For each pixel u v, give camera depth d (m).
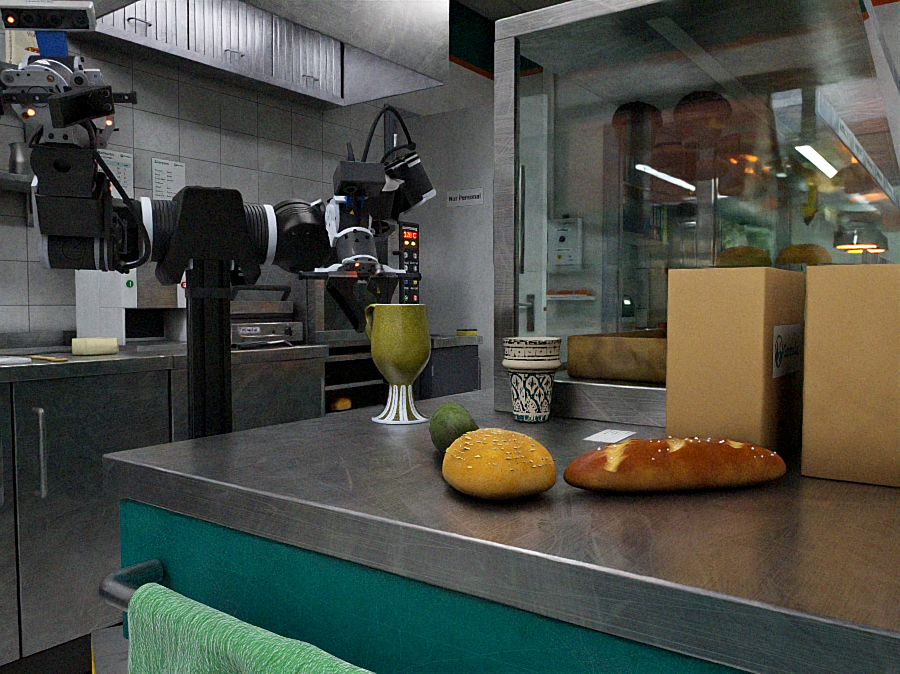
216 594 0.664
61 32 0.771
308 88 3.342
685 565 0.440
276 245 1.218
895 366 0.618
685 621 0.408
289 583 0.605
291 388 2.623
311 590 0.590
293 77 3.274
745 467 0.615
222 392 1.208
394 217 1.215
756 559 0.449
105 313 2.451
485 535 0.498
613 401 0.967
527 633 0.473
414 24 2.977
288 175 3.441
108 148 2.729
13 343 2.458
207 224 1.152
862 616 0.366
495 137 1.056
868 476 0.633
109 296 2.432
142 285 2.446
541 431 0.902
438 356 3.328
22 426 1.884
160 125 2.899
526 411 0.963
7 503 1.859
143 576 0.685
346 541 0.559
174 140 2.951
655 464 0.600
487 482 0.567
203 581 0.674
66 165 0.826
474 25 4.650
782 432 0.743
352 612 0.564
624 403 0.958
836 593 0.396
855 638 0.358
